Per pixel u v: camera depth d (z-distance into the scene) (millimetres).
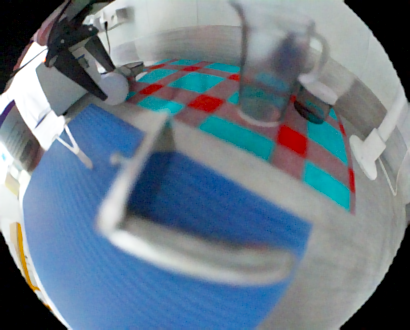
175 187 95
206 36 218
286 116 143
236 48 214
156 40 277
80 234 70
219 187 94
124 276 57
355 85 97
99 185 96
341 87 128
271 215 81
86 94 258
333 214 75
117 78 138
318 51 119
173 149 104
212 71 226
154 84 203
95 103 200
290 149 114
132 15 217
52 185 94
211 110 147
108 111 170
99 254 64
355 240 52
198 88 181
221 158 112
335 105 164
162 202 89
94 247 66
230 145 119
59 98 161
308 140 120
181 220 82
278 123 134
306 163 104
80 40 74
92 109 180
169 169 104
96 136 134
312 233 71
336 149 113
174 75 221
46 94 117
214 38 215
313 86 103
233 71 228
